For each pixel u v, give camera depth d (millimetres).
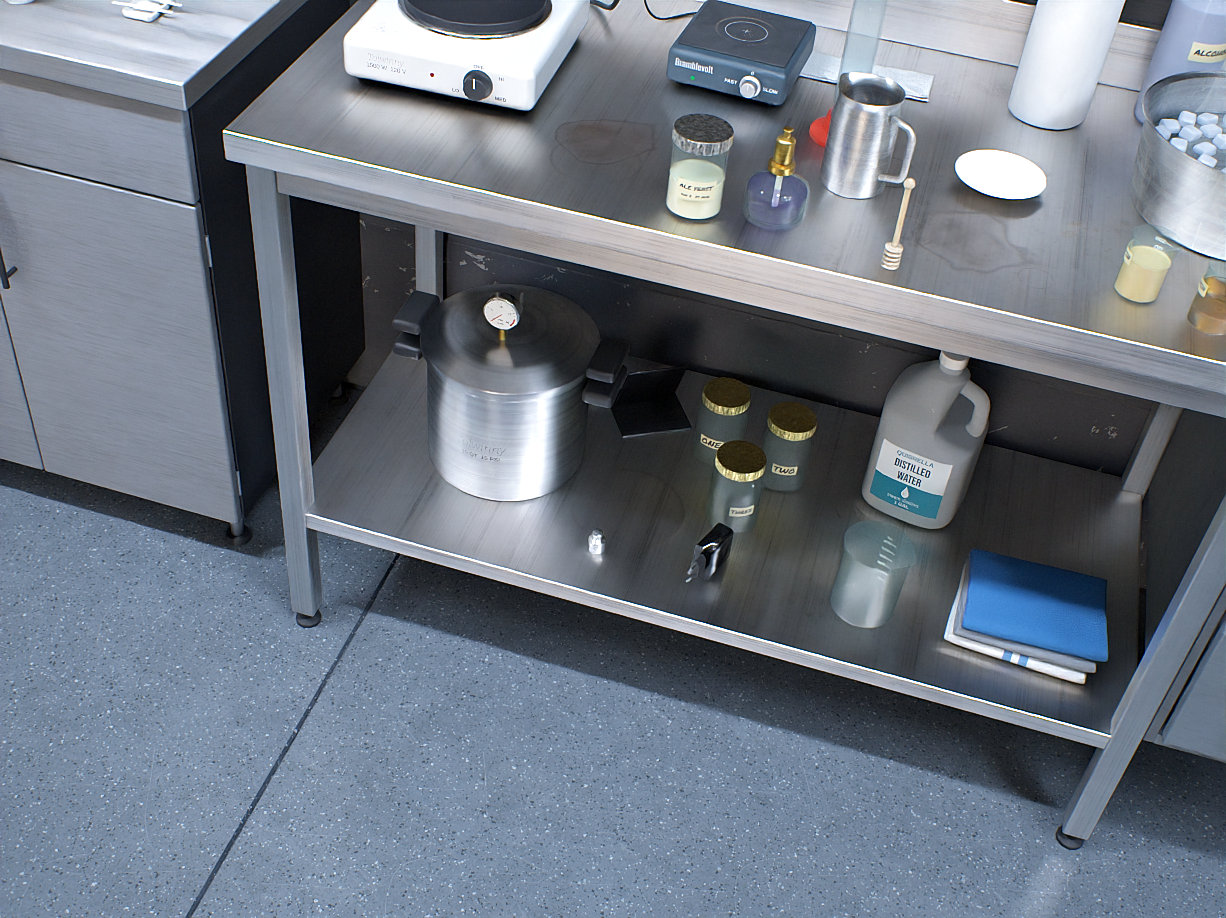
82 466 2369
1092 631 2021
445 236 2498
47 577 2370
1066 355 1571
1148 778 2244
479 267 2515
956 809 2173
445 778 2142
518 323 2128
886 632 2077
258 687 2239
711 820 2124
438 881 2015
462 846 2059
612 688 2292
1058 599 2061
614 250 1656
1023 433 2406
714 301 2422
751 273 1622
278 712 2206
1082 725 1979
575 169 1708
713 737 2237
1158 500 2243
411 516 2175
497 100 1775
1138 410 2313
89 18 1912
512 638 2352
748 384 2508
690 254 1629
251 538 2470
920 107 1891
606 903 2010
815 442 2375
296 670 2269
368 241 2550
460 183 1665
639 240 1637
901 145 1812
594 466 2289
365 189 1703
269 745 2161
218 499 2321
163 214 1966
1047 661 2021
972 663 2046
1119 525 2284
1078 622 2031
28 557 2399
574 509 2214
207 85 1863
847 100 1639
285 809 2081
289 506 2153
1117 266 1645
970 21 1978
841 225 1663
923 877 2081
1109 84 1978
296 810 2081
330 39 1901
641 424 2368
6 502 2488
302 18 2107
